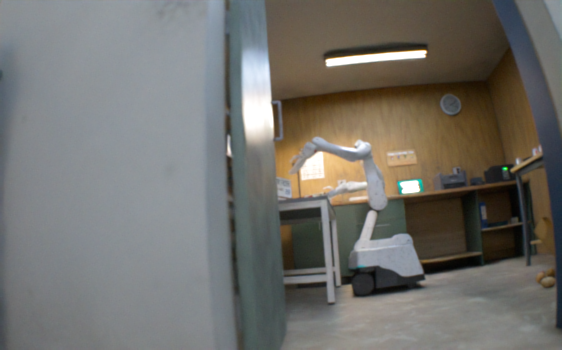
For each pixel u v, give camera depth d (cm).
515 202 388.5
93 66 87.1
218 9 91.9
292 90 469.3
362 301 243.8
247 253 85.1
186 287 69.9
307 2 290.2
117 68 84.7
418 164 442.5
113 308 72.3
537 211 334.3
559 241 88.5
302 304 261.0
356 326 162.9
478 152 427.9
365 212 386.0
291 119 488.0
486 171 410.4
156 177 75.9
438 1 281.2
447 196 404.8
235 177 89.1
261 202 113.7
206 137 76.4
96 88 85.1
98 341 71.6
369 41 356.5
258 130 121.8
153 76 81.4
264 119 145.2
